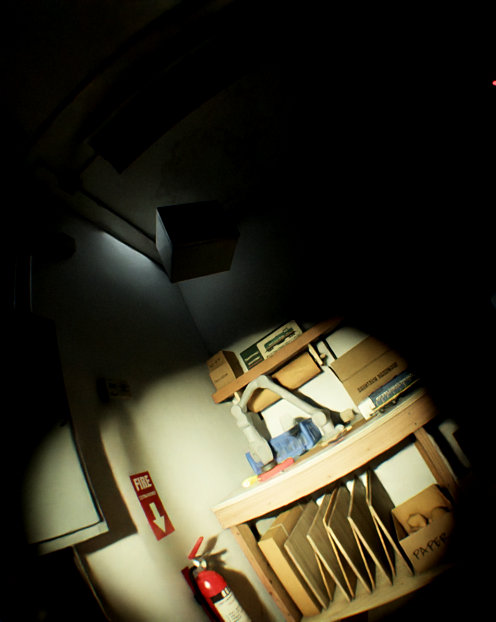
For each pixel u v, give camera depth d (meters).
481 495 0.940
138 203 1.762
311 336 1.568
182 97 1.279
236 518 0.968
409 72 1.770
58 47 0.765
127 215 1.788
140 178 1.618
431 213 1.767
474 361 0.819
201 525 0.927
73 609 0.357
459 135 1.814
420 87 1.959
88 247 1.460
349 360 1.461
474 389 1.392
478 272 1.549
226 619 0.565
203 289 2.309
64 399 0.690
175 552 0.736
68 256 1.241
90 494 0.558
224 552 0.904
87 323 1.122
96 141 1.225
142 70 1.081
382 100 1.955
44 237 1.128
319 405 1.732
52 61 0.800
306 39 1.201
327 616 0.752
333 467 0.905
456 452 1.332
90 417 0.846
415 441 1.347
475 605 0.520
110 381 1.017
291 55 1.357
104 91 1.068
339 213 2.038
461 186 1.721
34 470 0.467
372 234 1.900
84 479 0.573
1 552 0.283
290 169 2.190
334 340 1.811
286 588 0.879
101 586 0.459
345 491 1.409
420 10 1.253
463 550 0.693
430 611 0.625
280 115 1.725
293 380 1.612
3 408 0.486
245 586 0.830
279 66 1.398
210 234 1.662
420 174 1.870
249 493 0.978
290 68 1.436
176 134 1.500
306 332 1.585
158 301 1.899
